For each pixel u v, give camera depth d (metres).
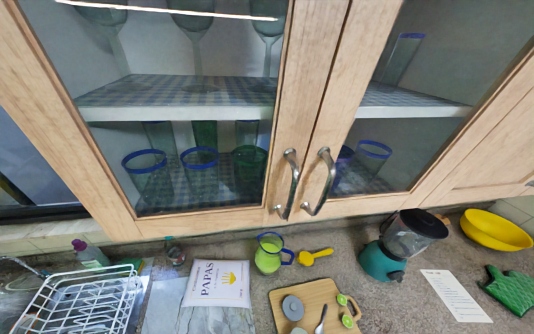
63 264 0.815
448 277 0.853
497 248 0.924
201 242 0.910
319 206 0.298
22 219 0.710
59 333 0.625
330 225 1.021
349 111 0.243
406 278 0.840
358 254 0.925
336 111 0.240
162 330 0.648
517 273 0.858
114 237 0.324
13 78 0.163
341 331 0.658
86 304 0.698
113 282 0.764
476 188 0.435
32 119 0.186
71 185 0.243
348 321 0.665
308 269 0.851
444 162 0.349
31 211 0.712
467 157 0.351
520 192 0.490
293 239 0.977
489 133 0.319
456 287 0.818
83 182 0.243
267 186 0.310
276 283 0.794
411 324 0.699
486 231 1.059
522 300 0.763
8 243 0.712
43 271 0.715
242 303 0.699
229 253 0.895
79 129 0.201
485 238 0.934
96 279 0.770
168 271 0.813
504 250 0.917
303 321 0.676
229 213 0.337
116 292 0.733
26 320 0.741
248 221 0.363
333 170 0.258
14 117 0.182
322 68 0.202
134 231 0.323
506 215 1.166
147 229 0.326
